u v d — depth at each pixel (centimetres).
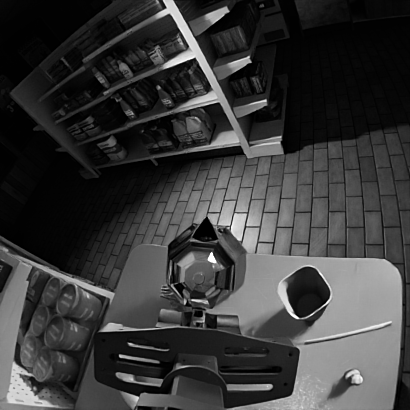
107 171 279.3
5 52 302.9
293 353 15.6
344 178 141.0
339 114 170.7
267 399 15.1
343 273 37.7
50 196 333.2
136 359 17.1
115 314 54.5
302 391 30.3
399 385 71.8
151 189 222.7
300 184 154.2
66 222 266.0
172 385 11.5
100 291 70.5
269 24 259.9
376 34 206.9
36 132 367.0
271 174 169.8
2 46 296.4
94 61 174.2
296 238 135.7
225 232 32.7
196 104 168.0
